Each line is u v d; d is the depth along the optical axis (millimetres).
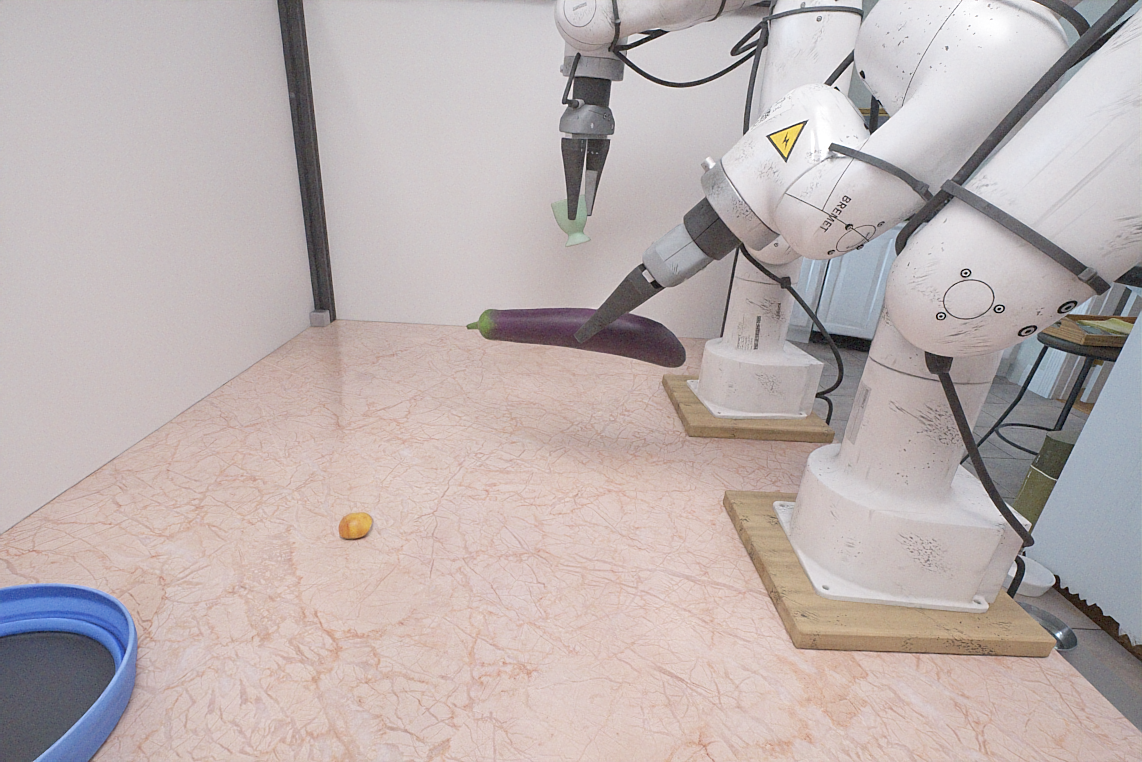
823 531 441
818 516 444
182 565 444
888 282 323
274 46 876
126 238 588
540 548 488
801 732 340
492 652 382
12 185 460
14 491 475
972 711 361
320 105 963
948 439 392
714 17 639
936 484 408
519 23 917
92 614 374
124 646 359
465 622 406
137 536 473
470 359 939
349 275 1081
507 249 1064
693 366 971
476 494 561
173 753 307
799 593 429
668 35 925
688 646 397
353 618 403
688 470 631
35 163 480
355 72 943
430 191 1020
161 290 645
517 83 952
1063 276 258
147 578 428
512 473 603
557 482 591
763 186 399
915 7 327
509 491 570
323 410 722
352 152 993
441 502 545
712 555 493
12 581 418
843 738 338
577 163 712
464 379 852
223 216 761
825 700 362
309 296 1052
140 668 355
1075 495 1590
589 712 344
